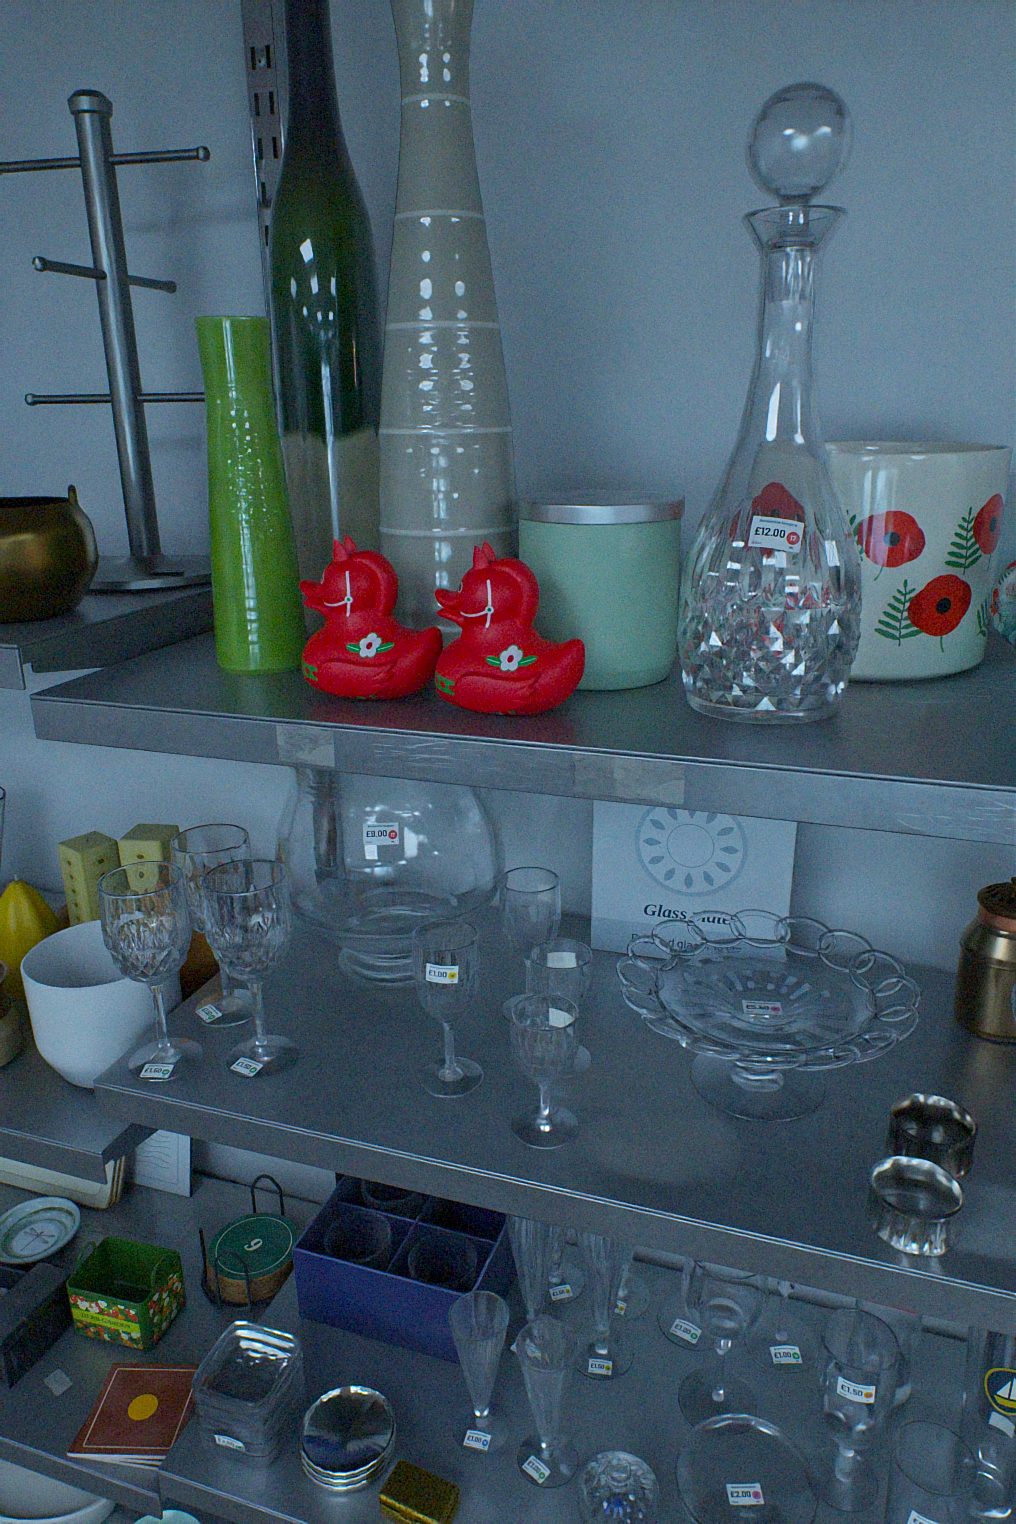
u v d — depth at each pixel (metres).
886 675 0.659
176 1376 0.989
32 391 1.022
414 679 0.626
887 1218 0.601
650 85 0.769
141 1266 1.092
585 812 0.967
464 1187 0.676
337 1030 0.816
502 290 0.848
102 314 0.824
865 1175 0.657
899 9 0.707
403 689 0.627
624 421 0.849
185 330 0.950
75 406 1.011
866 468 0.622
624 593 0.633
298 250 0.730
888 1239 0.603
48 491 1.052
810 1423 0.915
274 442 0.679
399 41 0.613
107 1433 0.935
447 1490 0.838
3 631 0.696
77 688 0.680
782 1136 0.693
